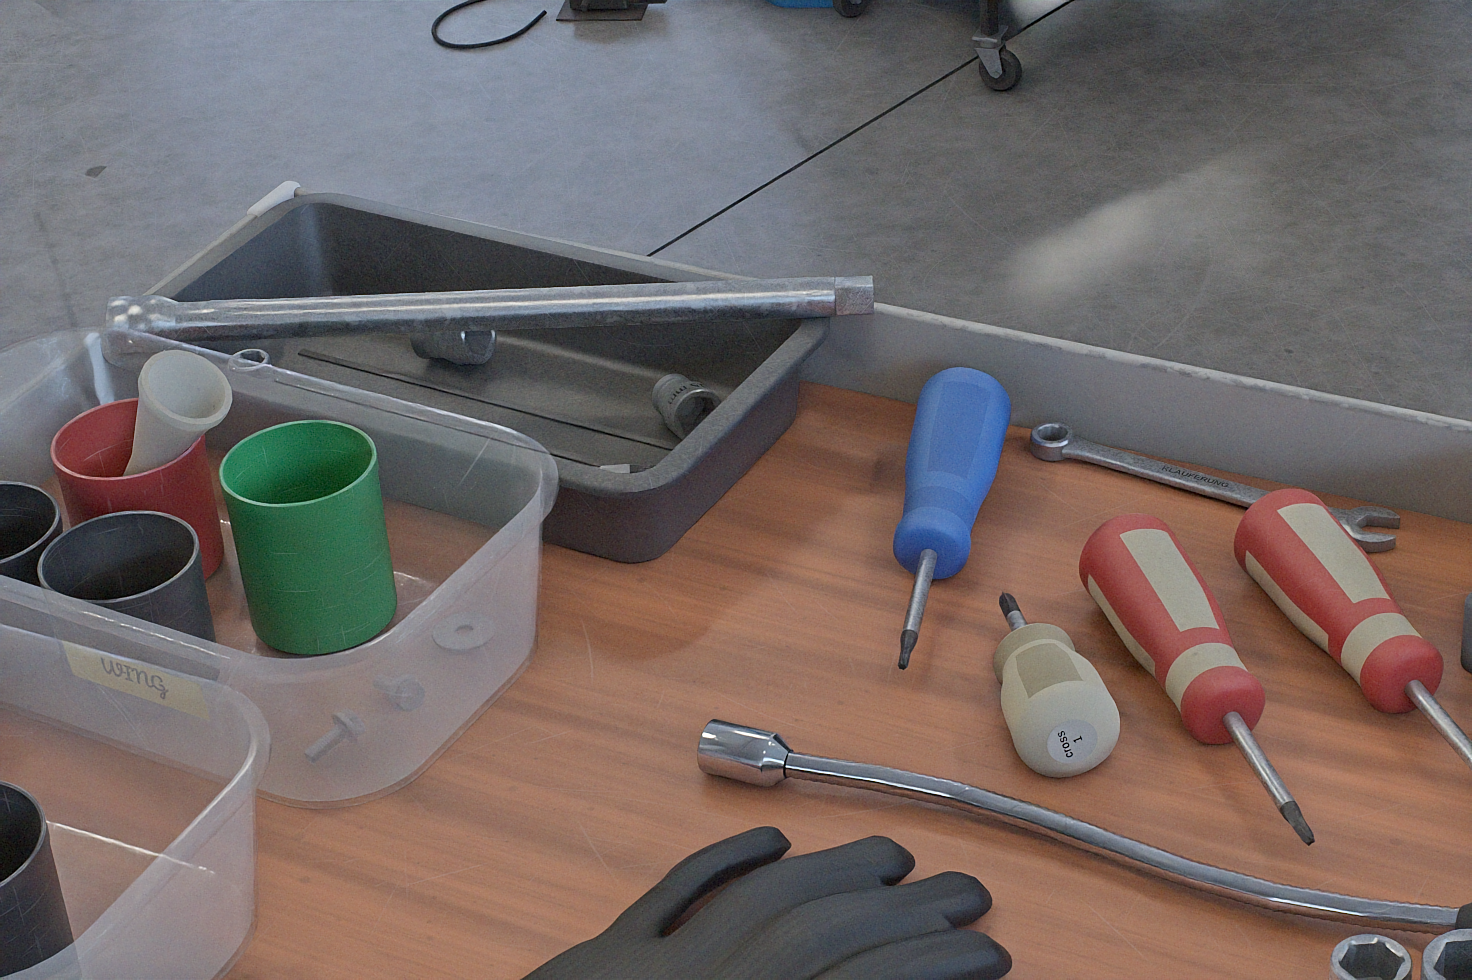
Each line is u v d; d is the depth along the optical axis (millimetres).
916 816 981
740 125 3460
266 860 987
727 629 1075
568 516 1110
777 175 3350
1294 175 3260
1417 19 3562
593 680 1056
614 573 1110
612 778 1009
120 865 990
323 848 990
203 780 1025
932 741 1013
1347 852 950
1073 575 1087
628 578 1106
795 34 3655
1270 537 1046
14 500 1095
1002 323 3043
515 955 939
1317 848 953
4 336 3174
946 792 974
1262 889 923
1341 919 914
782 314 1158
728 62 3603
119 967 948
